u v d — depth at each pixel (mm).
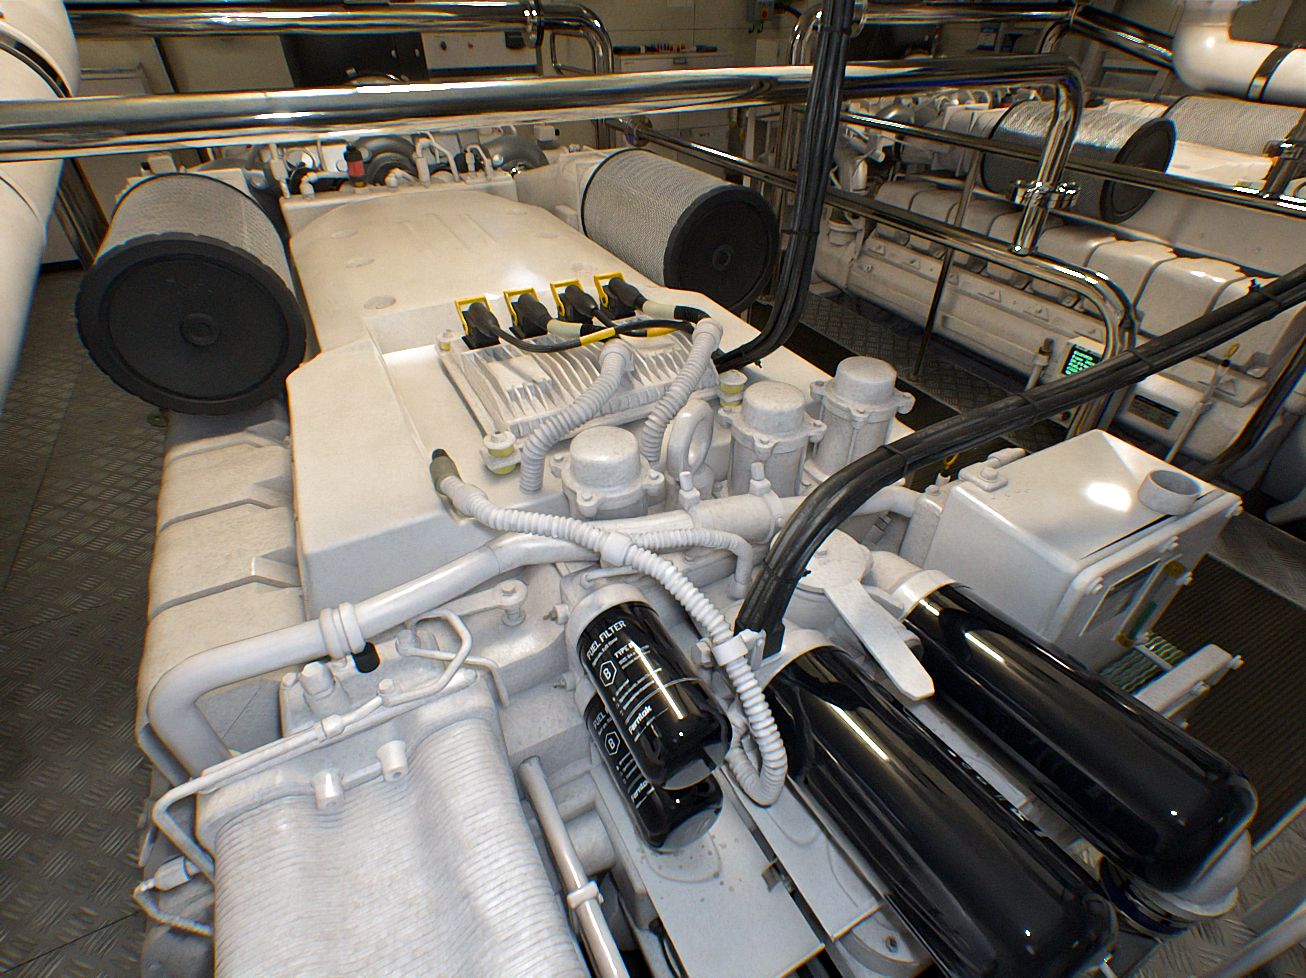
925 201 2681
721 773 845
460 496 691
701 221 1436
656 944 864
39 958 1067
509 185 1971
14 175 803
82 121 522
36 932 1096
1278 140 1499
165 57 3683
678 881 738
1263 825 1254
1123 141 2021
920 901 500
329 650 599
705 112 4870
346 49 2268
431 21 2077
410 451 896
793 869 705
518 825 561
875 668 866
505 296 1121
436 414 1034
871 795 550
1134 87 4280
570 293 1121
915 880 505
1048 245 2288
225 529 999
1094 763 569
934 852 502
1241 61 2624
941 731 838
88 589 1721
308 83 2296
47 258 3552
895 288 2810
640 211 1541
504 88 655
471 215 1641
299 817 563
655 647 643
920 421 2423
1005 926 456
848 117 2586
